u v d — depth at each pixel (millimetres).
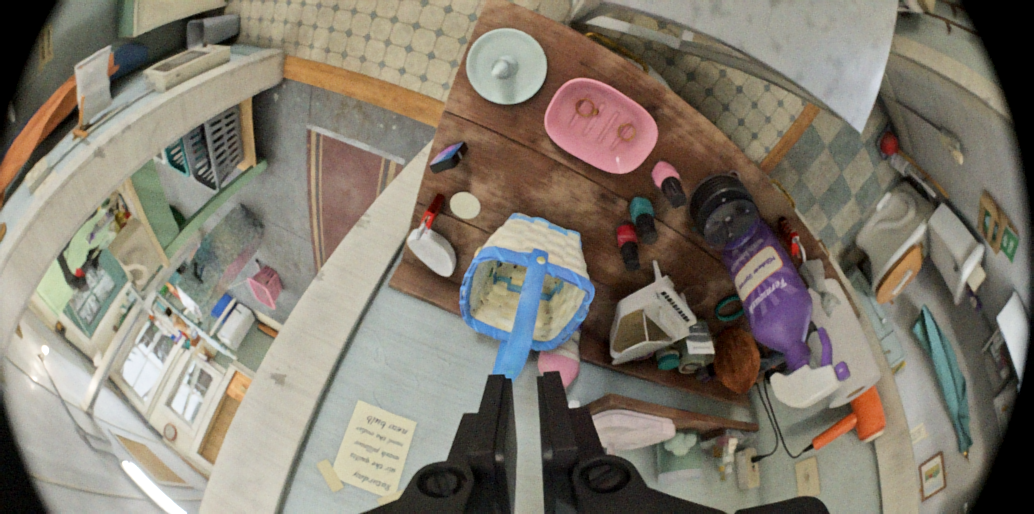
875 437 230
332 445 310
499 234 365
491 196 412
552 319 476
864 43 101
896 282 689
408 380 418
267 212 1723
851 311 314
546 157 359
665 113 287
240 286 2691
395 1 804
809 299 235
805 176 949
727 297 464
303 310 388
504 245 345
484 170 384
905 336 678
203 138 956
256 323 3275
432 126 1189
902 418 191
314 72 1018
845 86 154
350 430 333
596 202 390
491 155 367
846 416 334
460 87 309
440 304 509
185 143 904
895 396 237
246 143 1192
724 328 530
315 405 320
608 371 583
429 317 501
